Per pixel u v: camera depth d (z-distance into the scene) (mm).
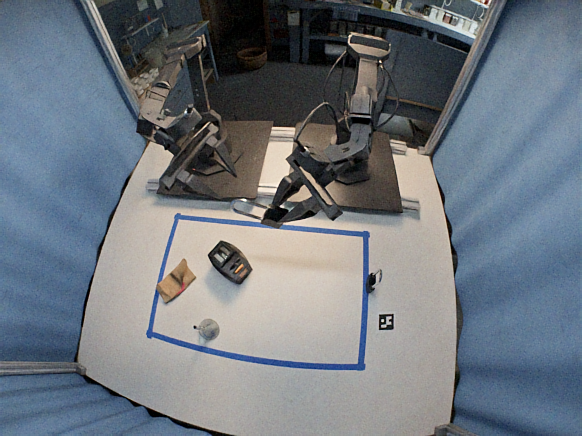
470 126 573
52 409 251
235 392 521
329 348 579
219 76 2757
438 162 808
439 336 569
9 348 278
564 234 244
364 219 753
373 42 416
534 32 230
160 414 1023
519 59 300
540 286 301
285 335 599
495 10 295
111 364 525
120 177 821
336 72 2731
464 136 615
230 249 633
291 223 751
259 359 568
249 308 634
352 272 676
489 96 450
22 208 364
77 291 585
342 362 559
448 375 507
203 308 632
